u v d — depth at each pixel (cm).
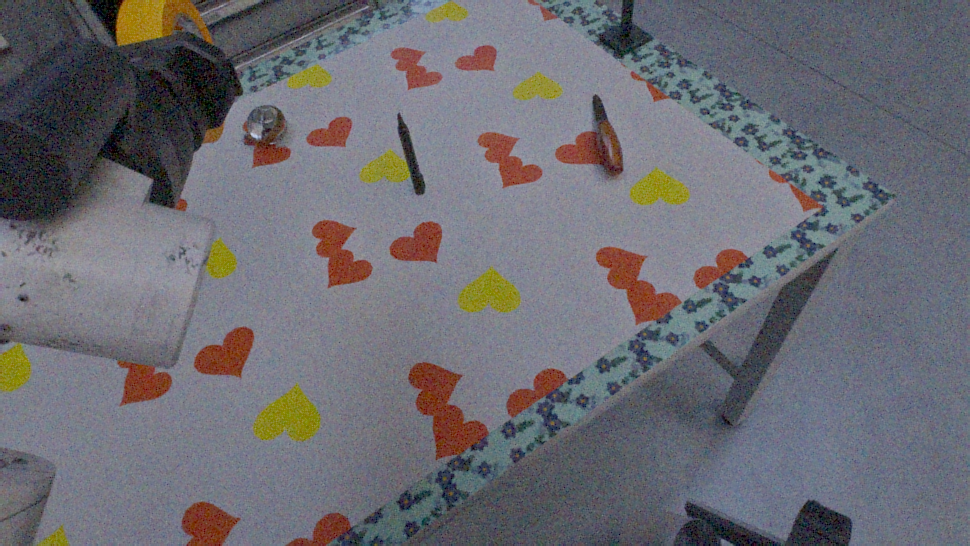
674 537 37.5
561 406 67.9
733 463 133.7
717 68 205.5
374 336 75.3
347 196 89.0
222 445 69.4
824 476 130.3
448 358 72.6
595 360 70.4
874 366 142.5
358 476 65.8
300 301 79.4
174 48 37.3
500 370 71.0
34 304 22.1
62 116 20.7
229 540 63.5
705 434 137.8
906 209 165.9
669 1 228.9
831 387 140.8
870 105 188.7
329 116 99.4
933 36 202.9
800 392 140.9
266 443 69.0
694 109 91.7
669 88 94.8
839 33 208.7
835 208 78.9
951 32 203.0
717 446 136.1
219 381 74.1
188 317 24.0
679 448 136.7
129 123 27.8
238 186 92.6
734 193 81.8
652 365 69.5
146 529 65.0
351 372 72.9
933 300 150.3
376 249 82.9
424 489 64.4
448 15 111.7
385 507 63.8
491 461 65.3
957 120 181.6
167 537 64.3
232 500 65.8
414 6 114.7
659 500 131.0
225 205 90.6
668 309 73.1
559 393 68.8
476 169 89.3
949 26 204.8
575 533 129.1
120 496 67.4
